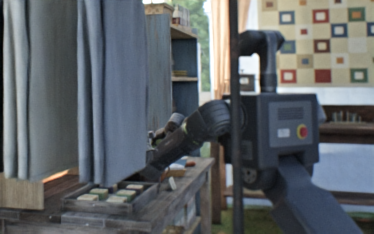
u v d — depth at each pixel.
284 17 5.287
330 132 4.482
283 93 1.869
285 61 5.267
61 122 1.565
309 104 1.913
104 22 1.316
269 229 4.607
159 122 3.596
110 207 1.957
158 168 1.997
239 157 1.361
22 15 1.343
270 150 1.822
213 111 1.827
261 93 1.850
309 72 5.187
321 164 5.187
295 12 5.253
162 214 1.996
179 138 1.916
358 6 5.062
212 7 5.537
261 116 1.812
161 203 2.119
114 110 1.360
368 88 5.081
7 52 1.356
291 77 5.243
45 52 1.482
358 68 5.040
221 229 4.614
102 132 1.305
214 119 1.812
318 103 2.039
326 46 5.142
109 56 1.330
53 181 2.608
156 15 3.634
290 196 1.771
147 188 2.322
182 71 4.444
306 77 5.192
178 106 4.691
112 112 1.345
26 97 1.382
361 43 5.038
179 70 4.701
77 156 1.651
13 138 1.352
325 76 5.135
